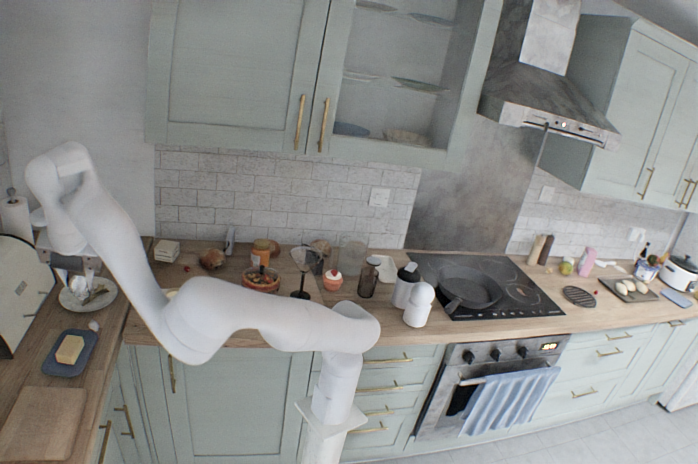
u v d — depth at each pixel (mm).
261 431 1493
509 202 1976
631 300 1903
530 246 2152
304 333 661
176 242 1512
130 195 1509
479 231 2012
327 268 1660
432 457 1942
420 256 1899
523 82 1328
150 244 1558
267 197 1659
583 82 1604
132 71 1299
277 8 1061
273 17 1071
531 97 1293
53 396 817
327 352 903
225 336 515
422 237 1942
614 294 1933
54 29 1146
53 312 1083
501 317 1555
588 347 1793
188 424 1376
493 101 1279
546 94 1342
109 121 1356
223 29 1051
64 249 618
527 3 1346
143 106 1369
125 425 1228
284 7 1065
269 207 1682
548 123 1284
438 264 1861
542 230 2121
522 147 1846
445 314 1517
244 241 1722
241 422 1443
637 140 1608
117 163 1437
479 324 1496
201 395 1332
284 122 1227
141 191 1515
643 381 2207
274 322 594
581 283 1976
